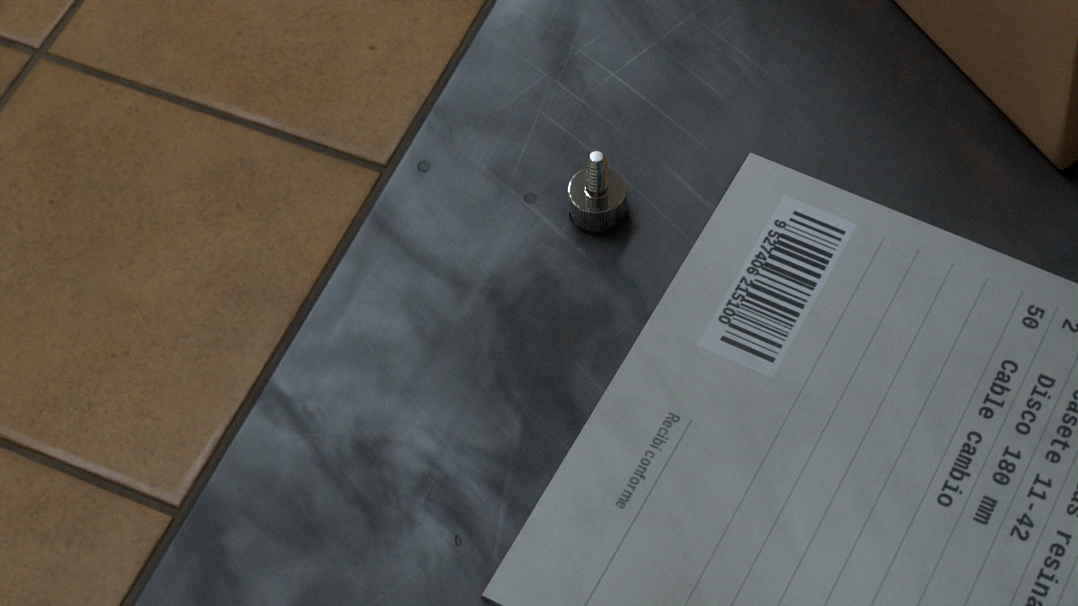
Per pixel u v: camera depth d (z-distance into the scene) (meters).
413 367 0.619
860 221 0.646
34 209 1.980
